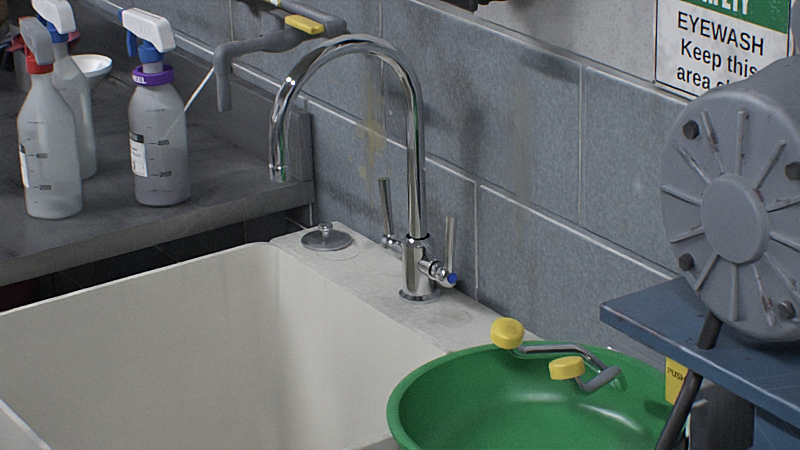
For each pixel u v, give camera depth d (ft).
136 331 8.046
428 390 6.388
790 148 3.718
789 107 3.741
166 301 8.092
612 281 6.890
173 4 9.469
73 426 7.990
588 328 7.089
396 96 7.865
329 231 8.315
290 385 8.369
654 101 6.438
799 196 3.707
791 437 3.978
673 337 4.161
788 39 5.790
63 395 7.925
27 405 7.841
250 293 8.324
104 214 8.295
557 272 7.174
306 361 8.200
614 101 6.626
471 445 6.343
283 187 8.539
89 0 10.368
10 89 9.980
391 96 7.899
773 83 3.829
